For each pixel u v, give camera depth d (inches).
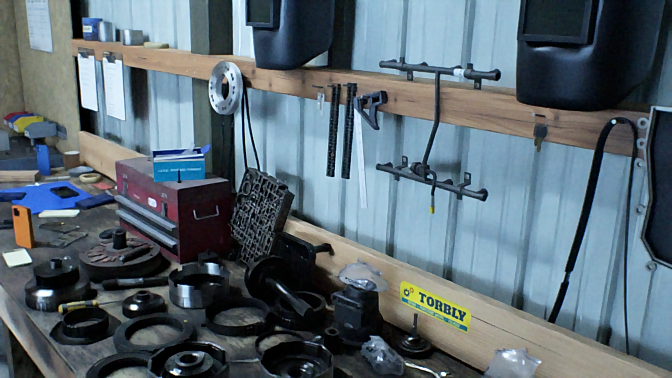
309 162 83.93
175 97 110.43
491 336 58.40
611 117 46.51
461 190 58.85
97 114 139.99
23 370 88.26
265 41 68.95
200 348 56.98
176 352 56.48
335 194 80.85
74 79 132.02
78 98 147.29
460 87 57.38
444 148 65.93
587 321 56.58
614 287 54.76
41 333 65.34
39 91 151.69
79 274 74.63
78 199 111.07
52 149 145.73
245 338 65.25
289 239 74.62
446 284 62.20
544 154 57.98
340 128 78.03
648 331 52.57
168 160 84.12
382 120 72.32
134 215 93.33
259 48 70.14
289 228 80.59
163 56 99.50
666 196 43.97
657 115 43.43
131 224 94.79
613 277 54.44
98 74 135.83
